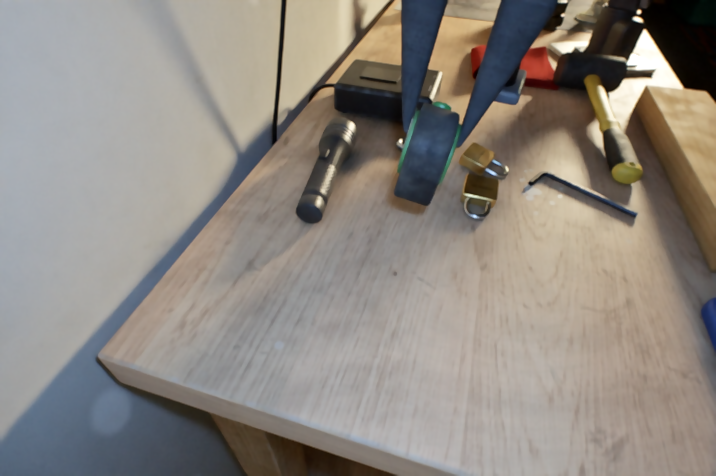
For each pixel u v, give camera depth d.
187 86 0.404
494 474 0.270
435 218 0.453
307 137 0.567
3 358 0.282
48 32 0.263
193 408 0.563
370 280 0.386
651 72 0.763
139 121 0.354
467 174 0.479
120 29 0.315
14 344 0.288
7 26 0.239
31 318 0.296
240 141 0.526
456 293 0.378
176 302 0.362
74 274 0.324
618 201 0.484
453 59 0.788
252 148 0.561
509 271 0.399
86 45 0.290
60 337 0.324
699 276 0.402
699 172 0.466
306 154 0.537
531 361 0.330
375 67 0.626
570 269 0.404
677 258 0.419
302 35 0.637
